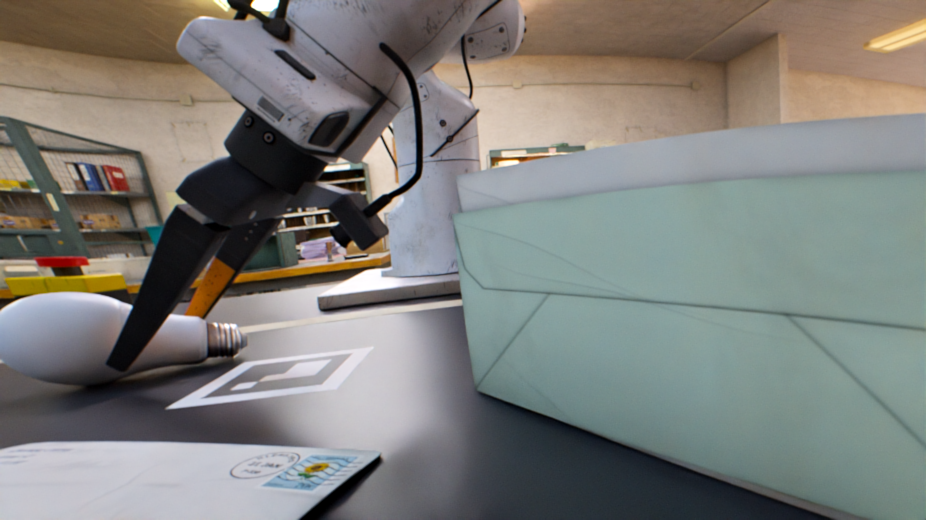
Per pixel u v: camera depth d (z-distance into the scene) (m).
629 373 0.177
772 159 0.127
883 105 8.113
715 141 0.137
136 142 5.271
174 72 5.212
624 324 0.173
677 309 0.156
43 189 4.205
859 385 0.124
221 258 0.331
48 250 4.334
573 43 6.012
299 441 0.202
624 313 0.172
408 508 0.153
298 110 0.223
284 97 0.219
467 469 0.178
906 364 0.114
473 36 0.604
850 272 0.118
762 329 0.138
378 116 0.290
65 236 4.329
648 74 6.902
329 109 0.238
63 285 0.592
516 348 0.220
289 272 2.395
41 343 0.260
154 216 5.499
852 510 0.133
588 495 0.160
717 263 0.143
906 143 0.105
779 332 0.135
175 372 0.316
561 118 6.734
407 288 0.562
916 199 0.104
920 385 0.113
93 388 0.285
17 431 0.220
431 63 0.302
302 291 0.737
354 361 0.322
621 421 0.186
